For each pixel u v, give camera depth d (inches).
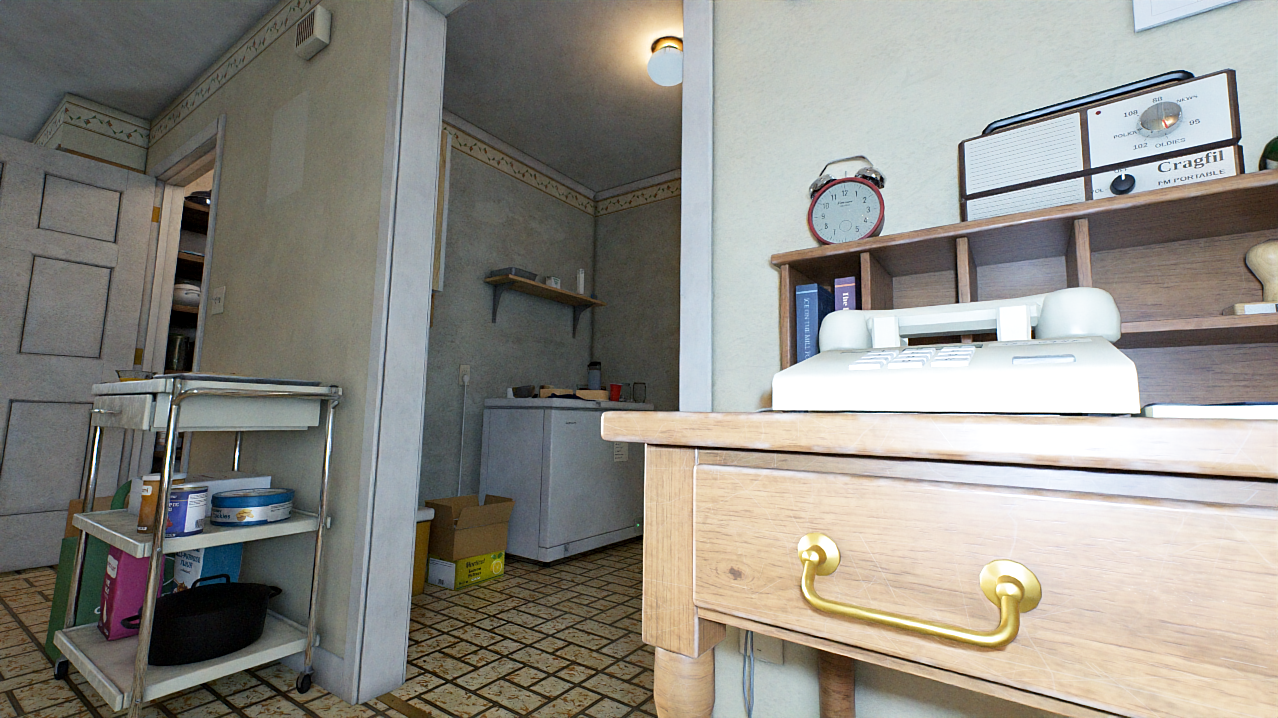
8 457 101.37
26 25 97.56
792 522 13.68
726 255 37.03
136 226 116.46
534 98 114.07
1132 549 10.10
